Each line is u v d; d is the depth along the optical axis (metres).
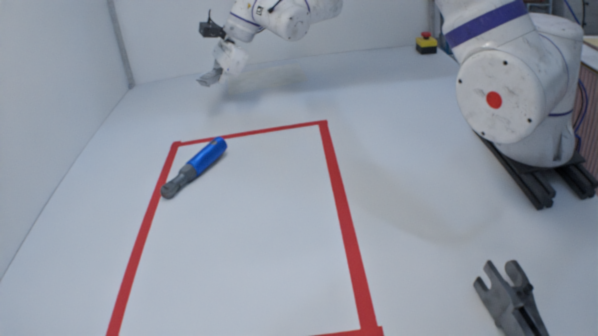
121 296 0.654
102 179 1.004
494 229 0.684
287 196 0.849
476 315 0.541
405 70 1.381
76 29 1.166
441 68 1.369
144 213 0.856
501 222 0.696
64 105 1.081
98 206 0.899
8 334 0.579
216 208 0.843
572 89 0.668
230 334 0.574
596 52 1.720
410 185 0.828
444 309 0.562
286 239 0.739
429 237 0.695
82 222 0.852
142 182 0.965
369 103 1.182
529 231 0.663
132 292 0.661
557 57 0.587
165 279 0.683
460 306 0.560
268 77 1.468
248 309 0.612
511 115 0.570
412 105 1.141
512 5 0.541
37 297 0.657
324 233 0.741
